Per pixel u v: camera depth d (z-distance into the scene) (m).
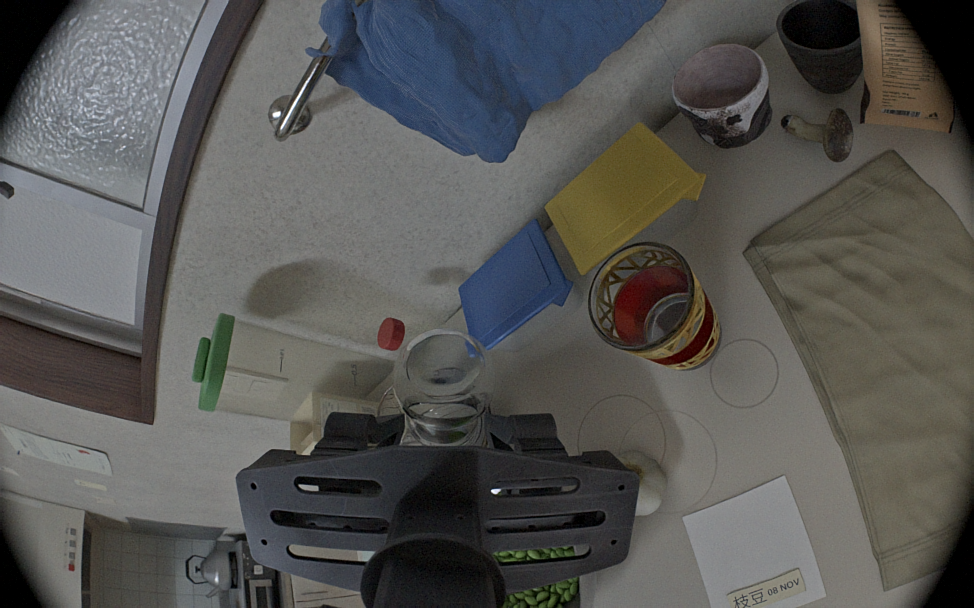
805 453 0.171
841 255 0.174
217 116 0.212
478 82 0.191
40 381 0.356
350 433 0.153
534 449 0.148
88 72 0.195
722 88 0.239
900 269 0.142
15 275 0.320
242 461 0.723
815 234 0.189
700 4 0.213
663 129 0.302
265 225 0.301
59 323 0.410
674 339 0.172
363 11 0.154
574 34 0.178
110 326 0.475
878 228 0.156
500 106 0.206
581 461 0.137
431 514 0.109
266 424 0.603
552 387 0.326
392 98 0.220
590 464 0.124
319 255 0.346
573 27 0.174
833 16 0.151
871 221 0.160
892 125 0.148
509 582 0.122
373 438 0.165
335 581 0.117
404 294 0.424
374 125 0.259
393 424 0.201
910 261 0.137
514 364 0.367
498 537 0.121
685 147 0.282
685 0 0.210
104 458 0.575
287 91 0.217
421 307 0.450
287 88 0.215
